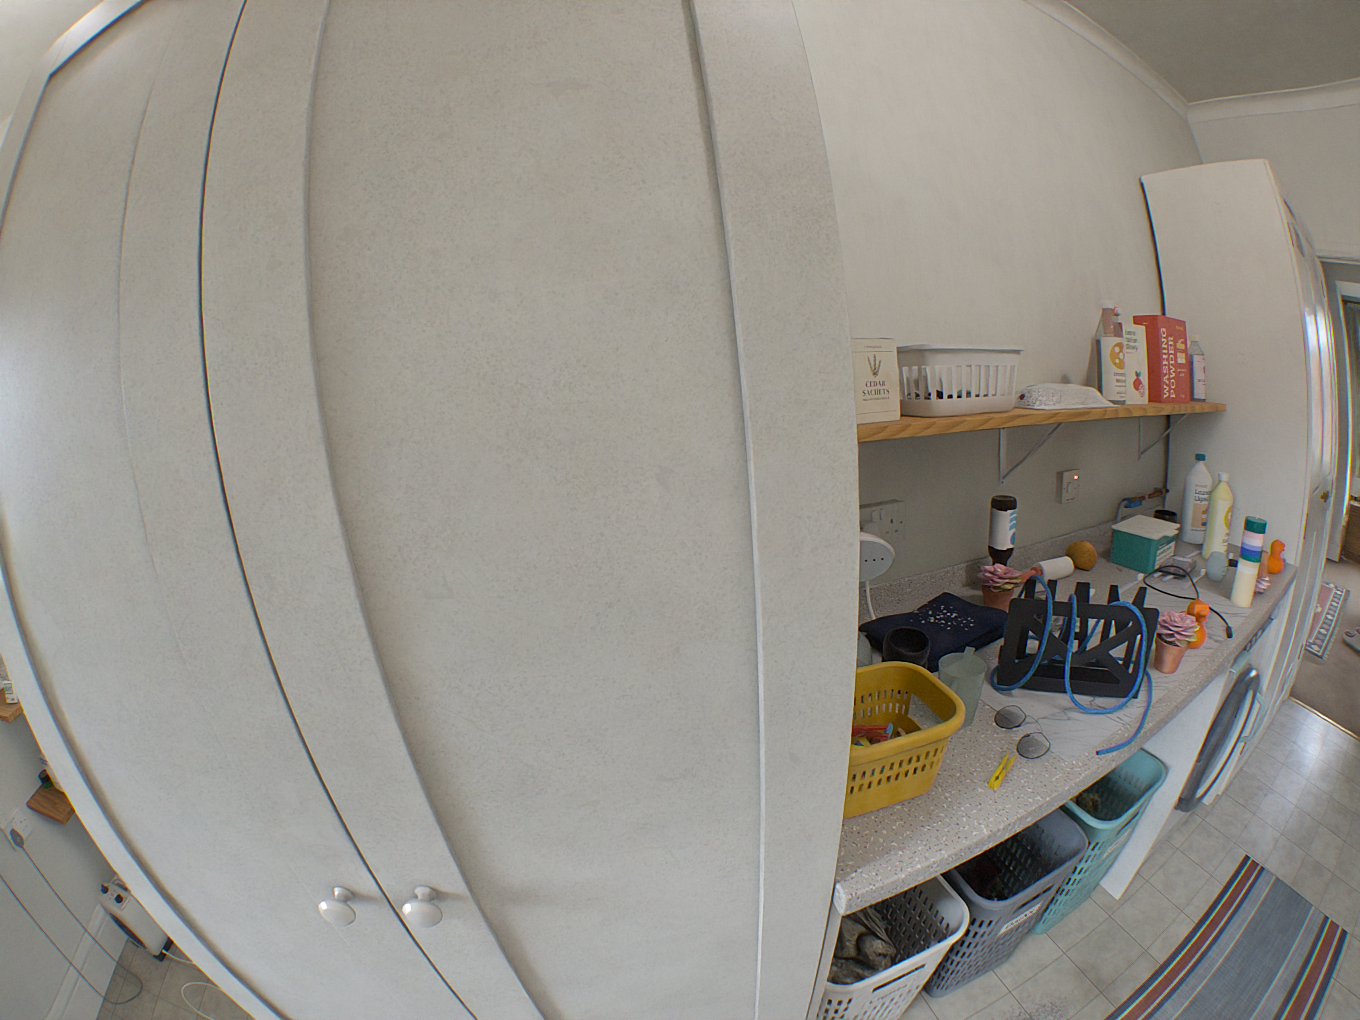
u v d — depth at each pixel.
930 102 0.871
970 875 0.868
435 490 0.303
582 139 0.274
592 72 0.264
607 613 0.340
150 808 0.298
